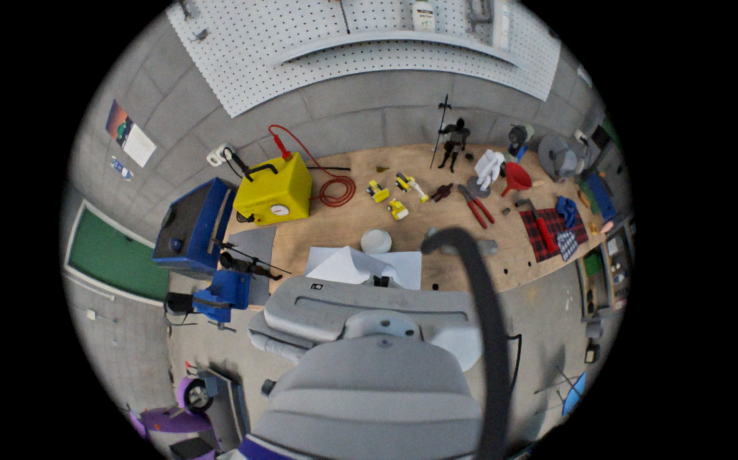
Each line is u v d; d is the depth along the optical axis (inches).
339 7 5.72
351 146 24.51
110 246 28.05
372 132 22.05
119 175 14.31
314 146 24.14
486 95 12.95
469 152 20.70
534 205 14.49
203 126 16.42
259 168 16.34
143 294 48.32
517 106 12.06
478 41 6.01
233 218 24.77
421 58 10.61
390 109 18.35
